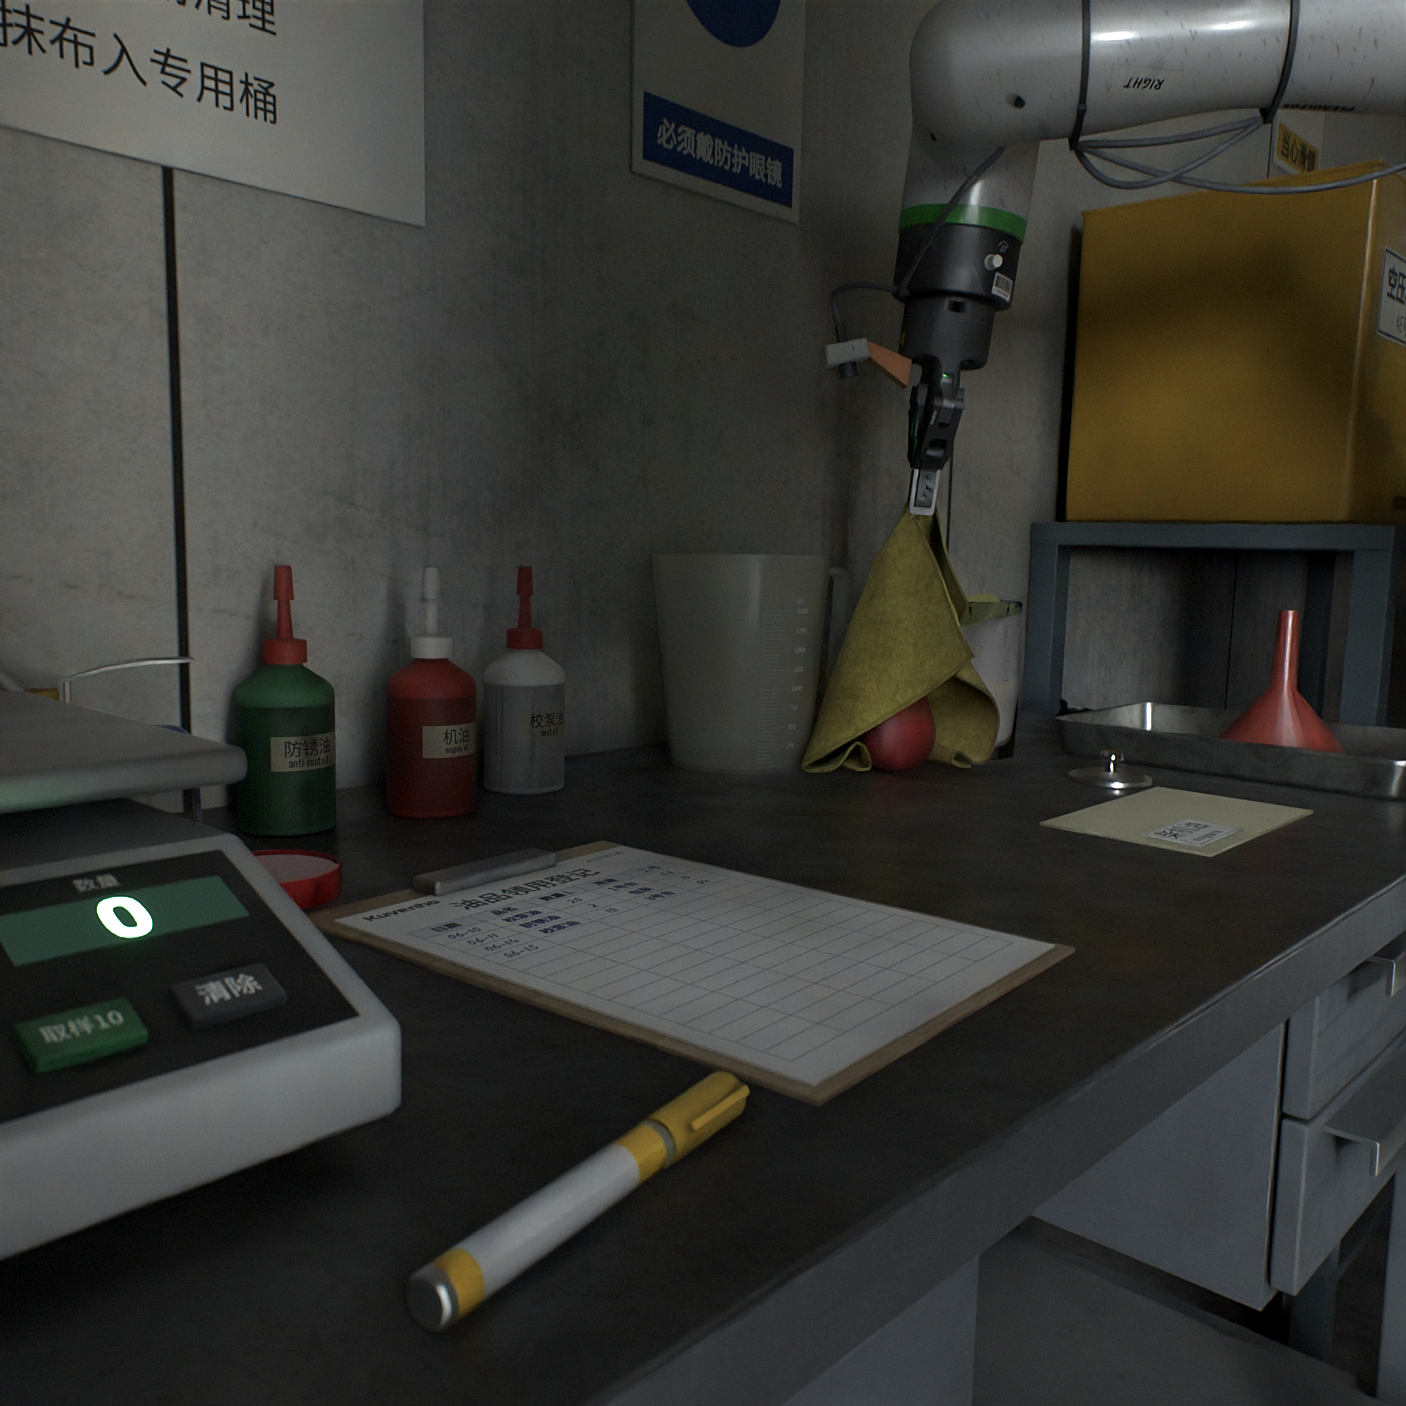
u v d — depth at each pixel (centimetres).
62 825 46.7
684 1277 33.7
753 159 124.4
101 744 46.7
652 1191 38.0
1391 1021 95.5
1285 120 223.8
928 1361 48.4
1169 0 84.4
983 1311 136.8
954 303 104.3
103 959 38.2
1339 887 74.7
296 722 80.2
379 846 79.1
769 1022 50.5
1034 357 169.1
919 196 101.9
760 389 129.1
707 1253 34.8
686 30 116.0
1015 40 85.8
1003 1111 44.0
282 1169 38.9
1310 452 150.1
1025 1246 149.6
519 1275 33.6
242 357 88.6
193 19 83.5
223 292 87.1
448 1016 51.4
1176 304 159.4
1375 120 259.8
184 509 86.6
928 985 55.1
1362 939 72.8
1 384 77.6
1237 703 237.6
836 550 141.4
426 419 100.1
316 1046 37.7
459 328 101.5
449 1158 39.8
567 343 109.9
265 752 80.0
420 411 99.6
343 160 92.3
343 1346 30.6
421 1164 39.4
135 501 84.2
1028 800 98.1
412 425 99.2
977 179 99.6
